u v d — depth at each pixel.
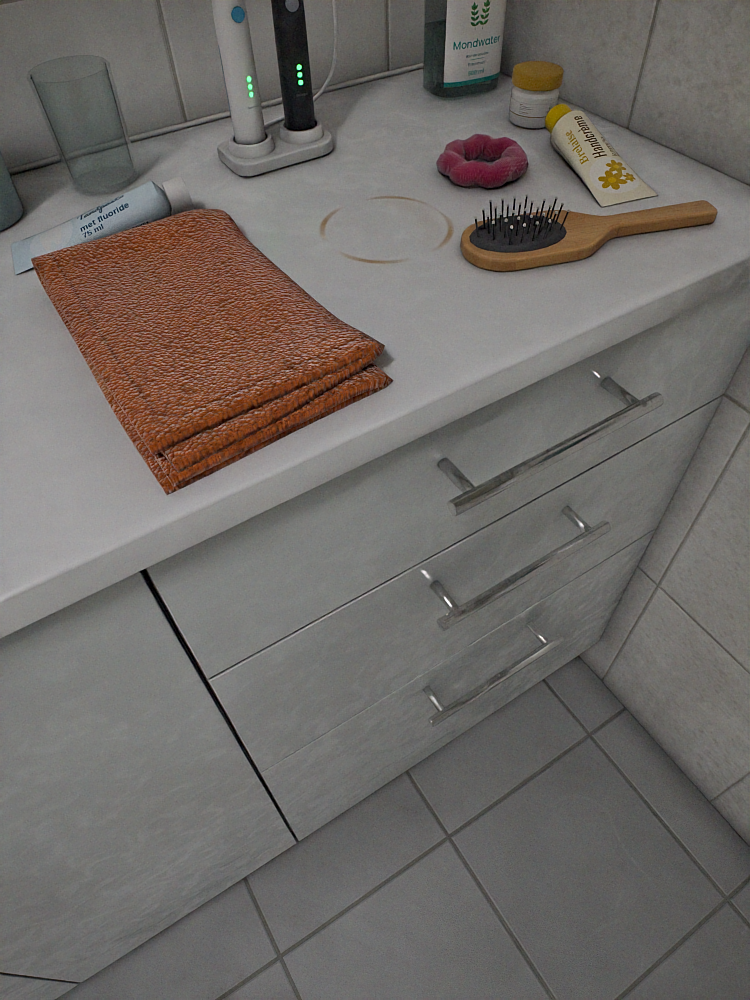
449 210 0.543
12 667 0.366
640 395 0.572
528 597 0.765
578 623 0.965
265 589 0.453
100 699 0.433
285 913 0.961
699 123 0.580
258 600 0.458
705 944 0.922
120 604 0.381
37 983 0.739
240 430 0.358
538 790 1.063
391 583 0.551
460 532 0.558
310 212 0.546
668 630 0.945
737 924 0.936
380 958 0.923
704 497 0.773
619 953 0.919
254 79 0.549
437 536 0.540
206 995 0.899
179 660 0.454
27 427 0.389
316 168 0.599
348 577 0.505
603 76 0.642
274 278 0.449
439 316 0.449
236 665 0.503
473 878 0.985
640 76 0.608
